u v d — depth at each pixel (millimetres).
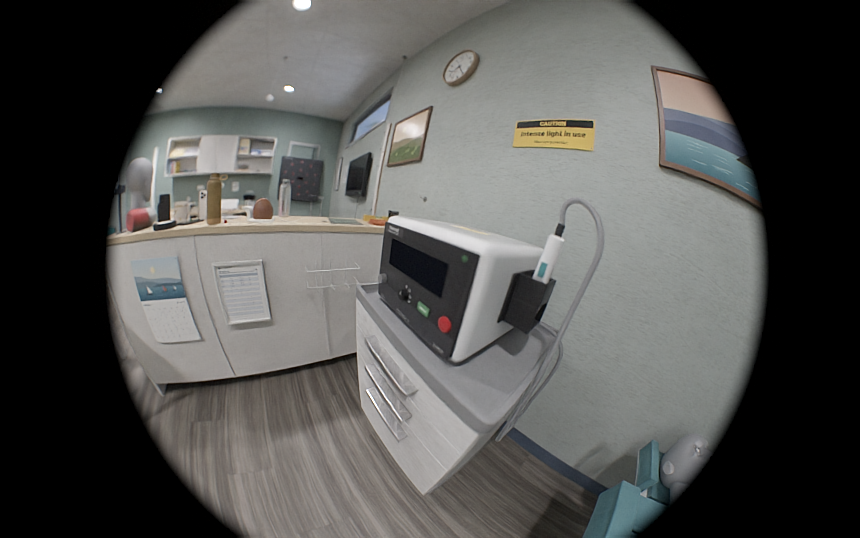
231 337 577
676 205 292
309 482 387
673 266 322
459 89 898
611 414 438
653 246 375
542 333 521
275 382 785
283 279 718
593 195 516
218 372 528
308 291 821
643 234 398
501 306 359
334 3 447
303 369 959
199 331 447
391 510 380
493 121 775
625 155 396
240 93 1236
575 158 539
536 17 403
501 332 422
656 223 358
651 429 288
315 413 722
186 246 360
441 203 1101
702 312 230
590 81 394
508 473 581
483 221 893
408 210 1362
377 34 904
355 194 2059
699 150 167
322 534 195
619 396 431
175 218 361
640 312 413
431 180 1153
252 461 335
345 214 2652
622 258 462
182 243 342
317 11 476
